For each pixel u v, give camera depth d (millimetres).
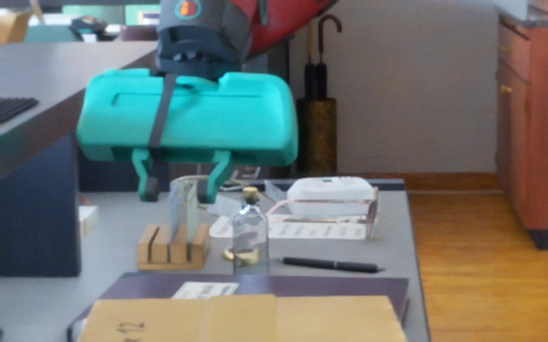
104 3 5343
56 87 1499
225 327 982
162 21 1310
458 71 6793
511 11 6045
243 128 1290
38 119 1281
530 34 5480
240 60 1344
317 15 1557
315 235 1807
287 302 1053
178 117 1306
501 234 5934
